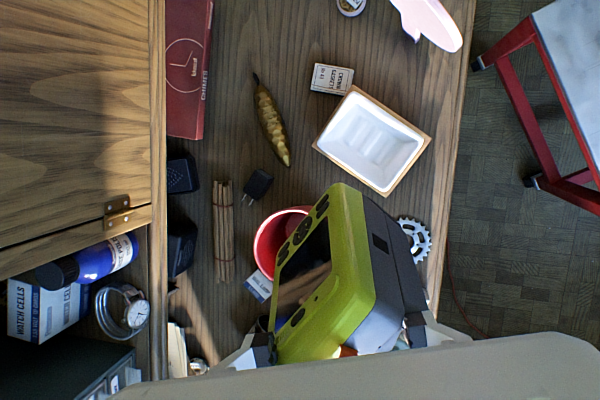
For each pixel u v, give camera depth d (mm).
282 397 156
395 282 232
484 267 1241
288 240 330
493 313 1260
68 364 452
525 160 1166
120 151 393
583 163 1137
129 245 450
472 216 1223
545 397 134
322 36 566
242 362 205
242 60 594
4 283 501
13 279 421
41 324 426
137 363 498
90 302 495
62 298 448
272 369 175
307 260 271
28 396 399
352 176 591
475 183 1205
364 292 205
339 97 575
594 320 1203
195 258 667
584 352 150
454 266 1260
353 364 168
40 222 312
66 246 340
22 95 287
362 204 299
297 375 167
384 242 269
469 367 154
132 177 415
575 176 962
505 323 1258
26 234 301
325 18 561
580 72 645
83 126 345
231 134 617
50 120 312
